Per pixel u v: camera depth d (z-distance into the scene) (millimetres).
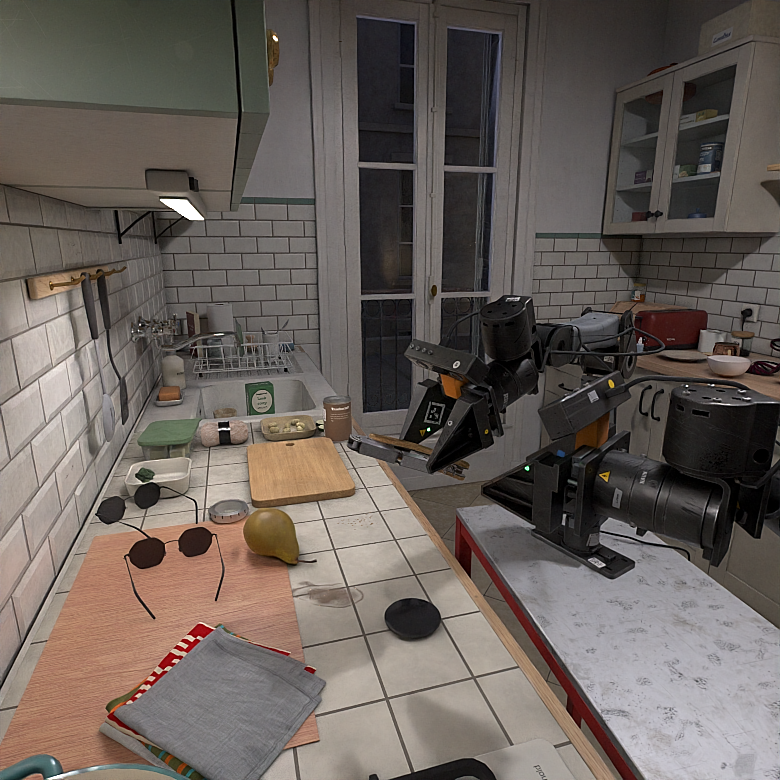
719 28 2321
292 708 589
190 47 326
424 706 603
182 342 1714
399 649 687
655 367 2334
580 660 766
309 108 2504
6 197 753
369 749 551
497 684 633
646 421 2438
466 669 655
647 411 2427
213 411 2009
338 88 2545
